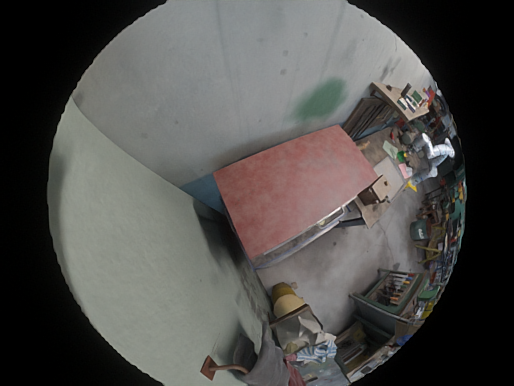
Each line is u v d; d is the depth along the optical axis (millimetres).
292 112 404
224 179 389
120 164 202
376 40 132
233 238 1120
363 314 1002
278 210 360
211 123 309
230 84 235
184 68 160
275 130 459
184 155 358
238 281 646
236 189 379
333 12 82
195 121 279
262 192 376
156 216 279
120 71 88
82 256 62
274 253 637
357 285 1308
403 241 1451
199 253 413
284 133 501
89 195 107
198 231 494
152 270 187
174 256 277
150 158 295
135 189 235
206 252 470
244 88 259
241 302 512
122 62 76
